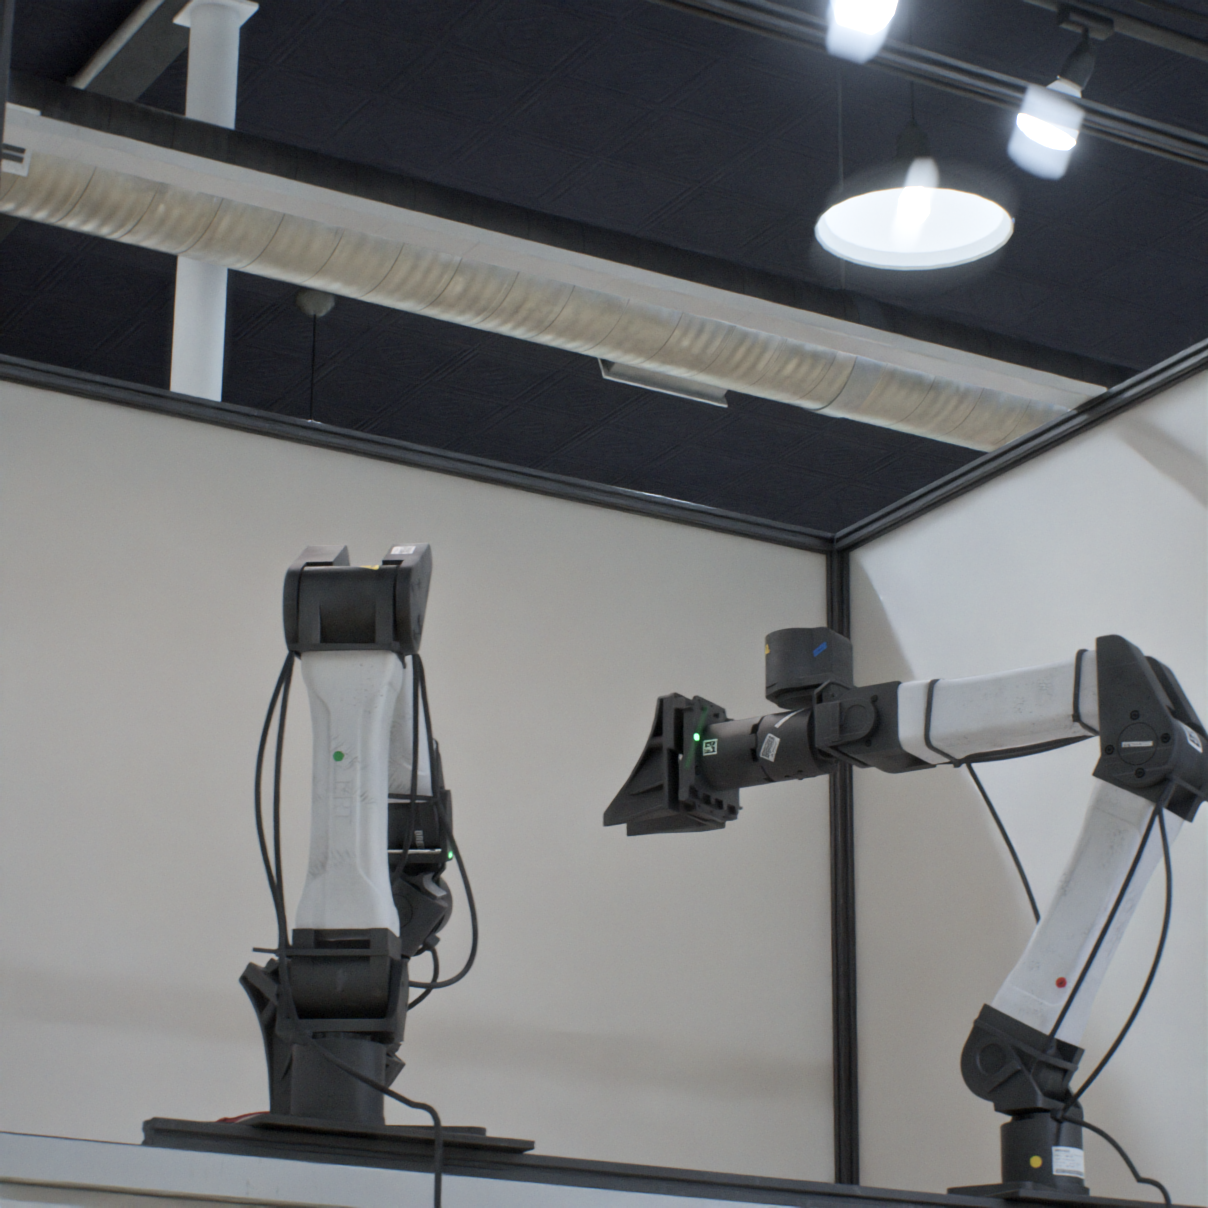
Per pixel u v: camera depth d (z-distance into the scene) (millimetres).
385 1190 1992
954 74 2505
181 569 3155
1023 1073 2360
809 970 3406
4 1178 1870
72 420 3138
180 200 6309
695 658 3442
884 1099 3327
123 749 3070
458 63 7442
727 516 3492
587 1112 3220
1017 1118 2374
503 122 7723
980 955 3220
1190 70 7435
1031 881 3165
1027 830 3185
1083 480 3199
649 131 7761
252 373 9238
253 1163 1952
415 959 3168
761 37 7308
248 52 7401
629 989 3285
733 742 2601
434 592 3297
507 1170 2054
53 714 3042
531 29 7284
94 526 3119
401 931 2371
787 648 2597
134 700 3090
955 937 3263
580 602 3386
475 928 2269
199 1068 3019
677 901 3345
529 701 3319
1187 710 2435
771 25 2424
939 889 3302
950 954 3266
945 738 2495
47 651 3057
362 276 6550
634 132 7766
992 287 8612
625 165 7937
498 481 3365
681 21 7241
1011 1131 2366
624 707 3378
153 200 6287
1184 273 8513
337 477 3275
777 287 7018
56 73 7507
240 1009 3057
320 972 2114
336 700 2158
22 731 3021
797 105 7624
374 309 8794
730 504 10234
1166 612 3046
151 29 7160
